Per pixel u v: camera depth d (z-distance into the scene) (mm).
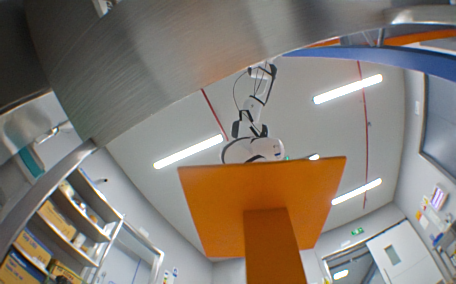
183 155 2715
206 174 330
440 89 1403
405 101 2260
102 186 2370
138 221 2841
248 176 333
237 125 957
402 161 2872
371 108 2396
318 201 374
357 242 3240
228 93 2330
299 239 450
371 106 2379
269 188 349
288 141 2702
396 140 2691
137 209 2942
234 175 331
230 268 4247
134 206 2900
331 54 791
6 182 408
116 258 3840
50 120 585
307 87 2279
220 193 354
